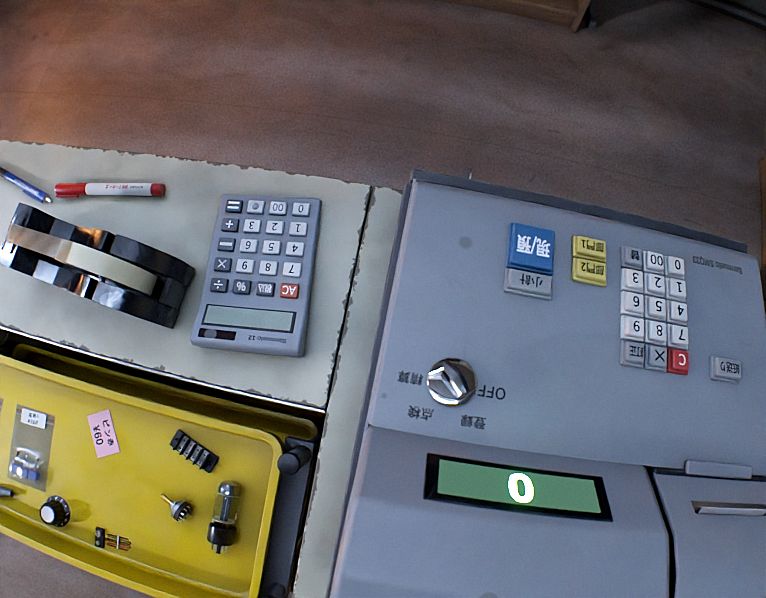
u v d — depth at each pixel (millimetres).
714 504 270
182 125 1368
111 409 553
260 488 537
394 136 1356
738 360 332
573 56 1423
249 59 1416
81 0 1496
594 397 319
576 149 1352
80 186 477
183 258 474
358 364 453
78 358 1031
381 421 309
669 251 366
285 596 519
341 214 484
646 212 1313
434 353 328
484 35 1435
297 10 1457
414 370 323
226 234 467
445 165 1337
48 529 517
